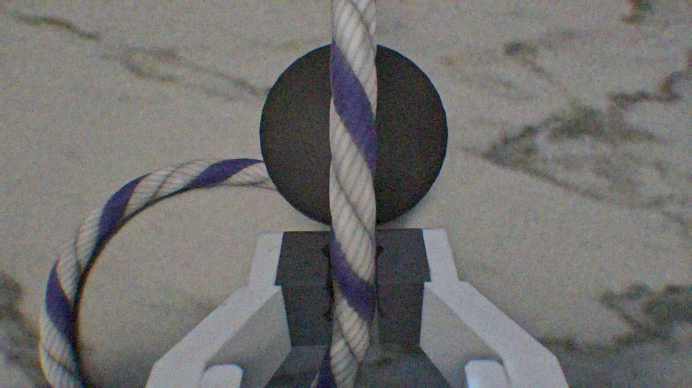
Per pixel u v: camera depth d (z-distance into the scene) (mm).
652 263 161
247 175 154
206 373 71
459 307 80
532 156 165
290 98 132
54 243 159
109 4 168
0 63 165
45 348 147
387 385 156
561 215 163
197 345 76
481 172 164
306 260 92
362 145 87
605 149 165
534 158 164
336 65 87
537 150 165
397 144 131
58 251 159
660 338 159
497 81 167
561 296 160
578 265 161
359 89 86
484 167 164
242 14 168
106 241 159
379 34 168
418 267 89
